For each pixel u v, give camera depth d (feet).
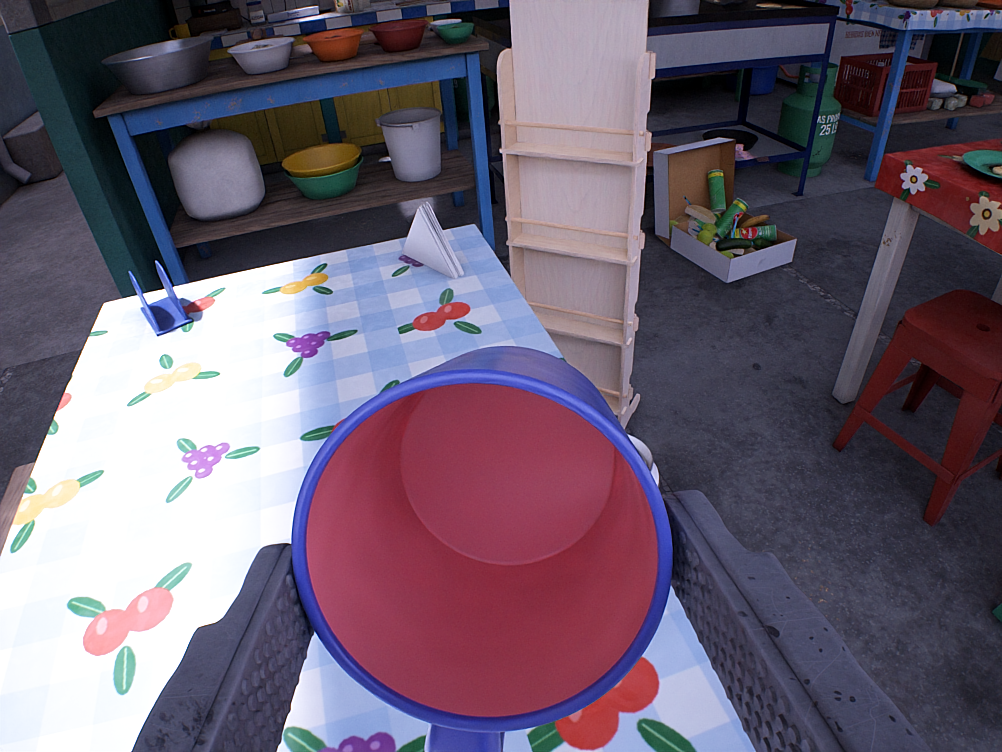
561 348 5.528
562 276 5.061
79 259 9.911
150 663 1.654
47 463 2.351
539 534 0.781
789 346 6.620
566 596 0.649
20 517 2.121
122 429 2.494
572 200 4.607
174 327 3.103
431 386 0.447
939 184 4.109
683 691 1.521
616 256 4.556
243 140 7.778
